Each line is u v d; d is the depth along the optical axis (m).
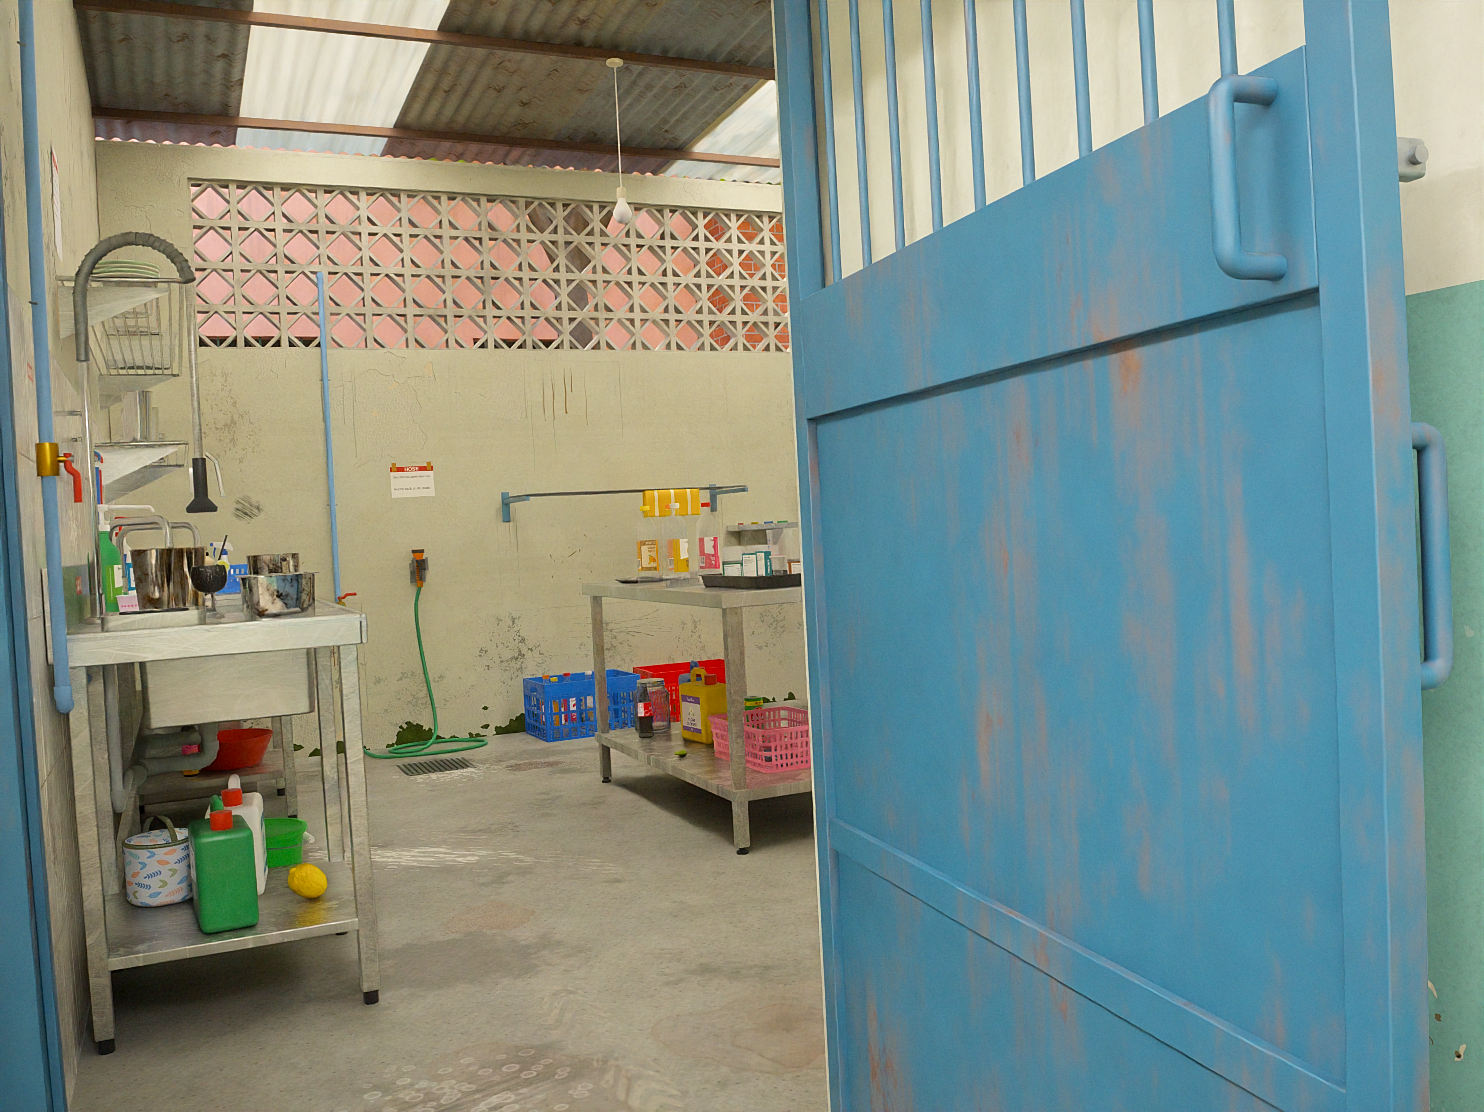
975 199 1.230
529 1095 2.203
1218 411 0.921
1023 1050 1.243
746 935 3.019
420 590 6.064
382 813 4.586
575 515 6.457
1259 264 0.817
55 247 3.223
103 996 2.450
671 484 6.684
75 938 2.555
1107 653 1.072
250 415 5.784
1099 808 1.096
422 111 5.817
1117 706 1.063
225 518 5.739
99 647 2.440
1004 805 1.254
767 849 3.810
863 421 1.525
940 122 1.448
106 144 5.516
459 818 4.444
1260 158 0.842
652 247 6.691
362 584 6.003
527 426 6.349
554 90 5.694
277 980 2.851
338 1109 2.177
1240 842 0.924
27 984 1.311
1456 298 0.878
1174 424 0.970
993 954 1.292
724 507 6.816
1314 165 0.796
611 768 5.245
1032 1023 1.224
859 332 1.484
